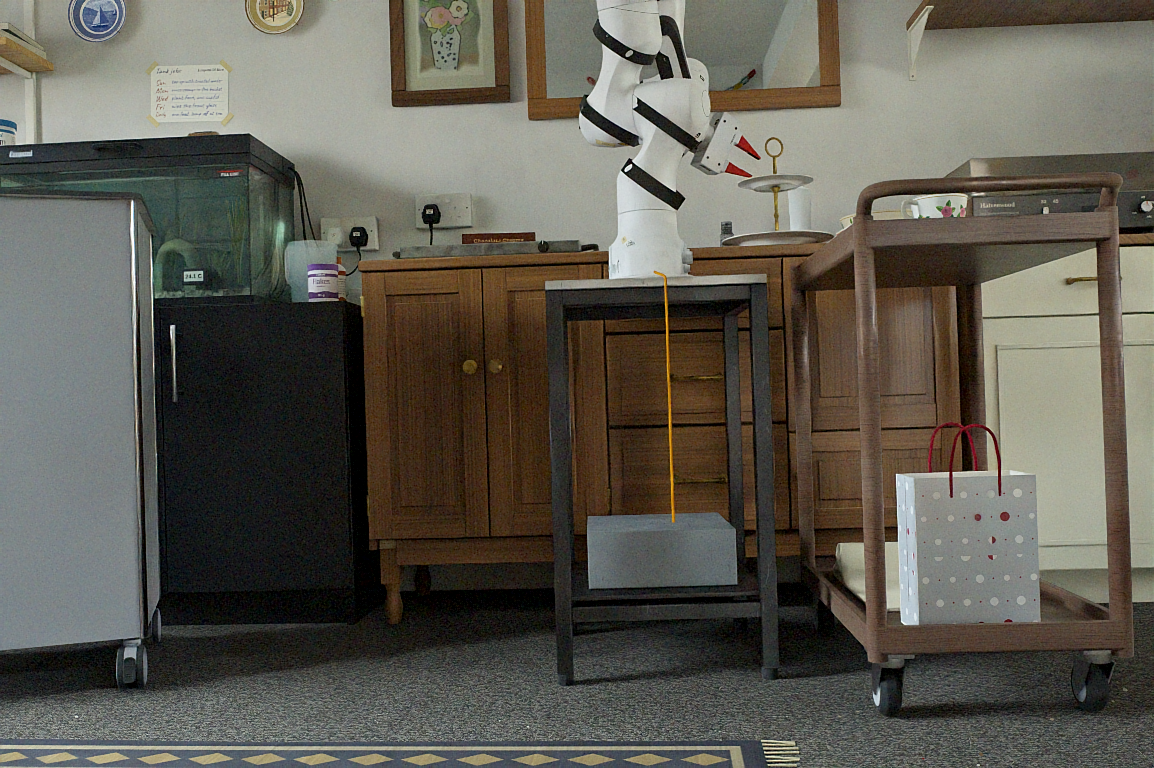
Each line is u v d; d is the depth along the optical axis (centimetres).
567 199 259.8
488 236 231.7
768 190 231.4
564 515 170.5
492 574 258.2
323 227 259.7
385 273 216.9
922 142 255.4
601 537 177.1
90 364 175.0
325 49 263.4
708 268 213.4
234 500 221.8
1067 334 214.0
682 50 204.1
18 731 154.2
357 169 262.6
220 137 227.1
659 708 156.7
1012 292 214.7
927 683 165.1
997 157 254.4
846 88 256.5
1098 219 142.5
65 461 173.4
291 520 221.1
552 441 170.7
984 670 171.4
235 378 222.1
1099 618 150.5
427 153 261.7
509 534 214.9
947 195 153.2
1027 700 154.4
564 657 170.3
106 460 175.5
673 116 182.4
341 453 220.7
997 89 254.6
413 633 212.4
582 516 214.2
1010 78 254.4
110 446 175.8
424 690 170.4
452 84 260.5
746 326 212.9
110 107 266.1
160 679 181.9
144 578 177.1
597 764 132.3
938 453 211.3
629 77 186.7
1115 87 253.1
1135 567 212.8
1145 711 147.2
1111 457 142.7
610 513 215.8
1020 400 214.4
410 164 261.9
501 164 260.7
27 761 139.4
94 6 265.3
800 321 200.9
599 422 214.2
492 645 200.0
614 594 172.4
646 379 213.5
